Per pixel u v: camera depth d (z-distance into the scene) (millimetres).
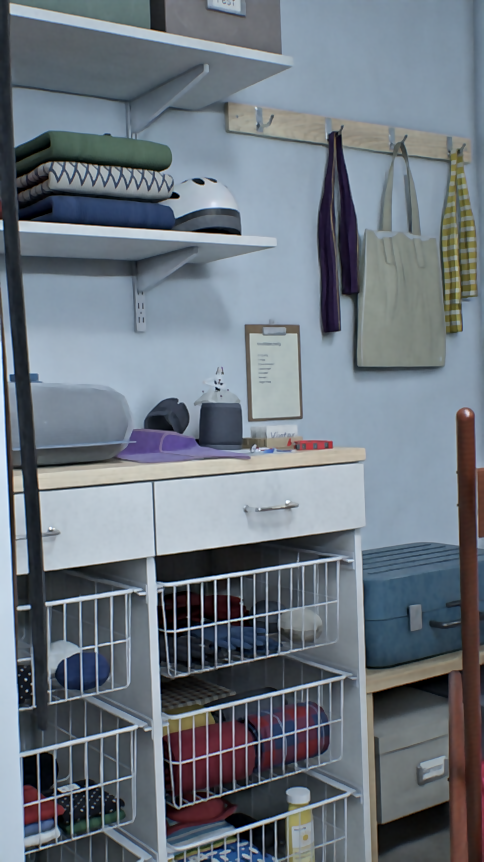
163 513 1785
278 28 2149
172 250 2227
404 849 2419
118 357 2369
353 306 2765
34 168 2053
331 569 2119
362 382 2786
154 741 1802
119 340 2370
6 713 940
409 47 2871
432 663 2338
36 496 979
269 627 2114
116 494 1734
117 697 1907
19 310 972
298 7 2651
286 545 2237
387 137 2807
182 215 2174
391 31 2833
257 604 2159
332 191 2641
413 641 2343
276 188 2618
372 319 2709
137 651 1834
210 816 2189
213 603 2246
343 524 2014
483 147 3006
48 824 1719
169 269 2262
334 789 2144
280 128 2603
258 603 2161
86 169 1975
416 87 2888
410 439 2888
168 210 2090
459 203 2988
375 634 2293
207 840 1869
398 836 2490
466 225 2928
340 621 2104
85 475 1703
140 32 1948
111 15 1928
